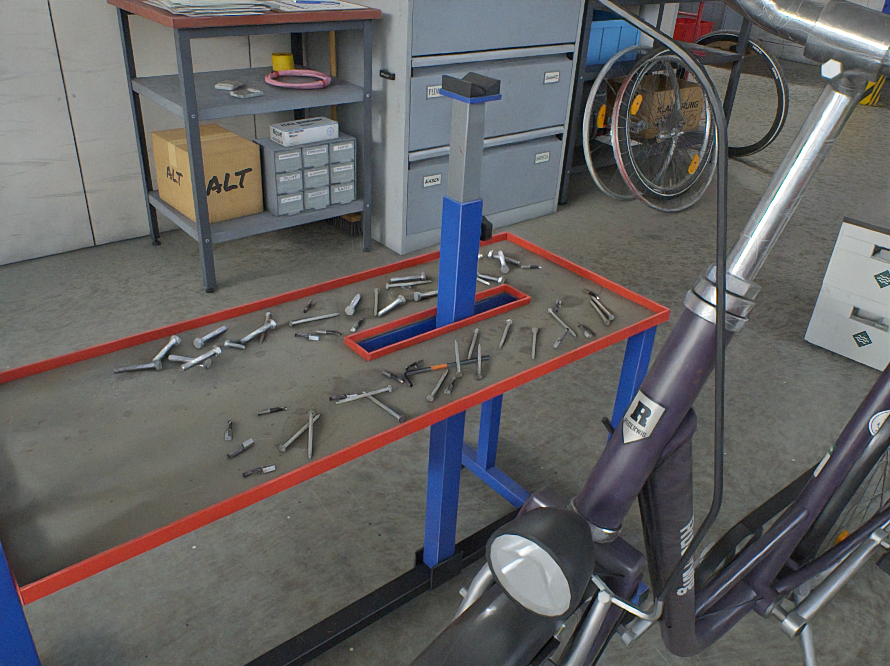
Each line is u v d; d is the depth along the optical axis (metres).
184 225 2.352
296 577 1.403
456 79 0.934
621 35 3.174
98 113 2.430
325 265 2.575
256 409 0.897
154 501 0.754
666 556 0.698
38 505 0.741
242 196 2.376
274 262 2.572
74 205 2.502
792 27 0.415
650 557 0.716
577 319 1.138
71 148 2.423
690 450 0.565
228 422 0.871
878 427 0.959
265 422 0.876
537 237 2.899
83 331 2.114
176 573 1.395
